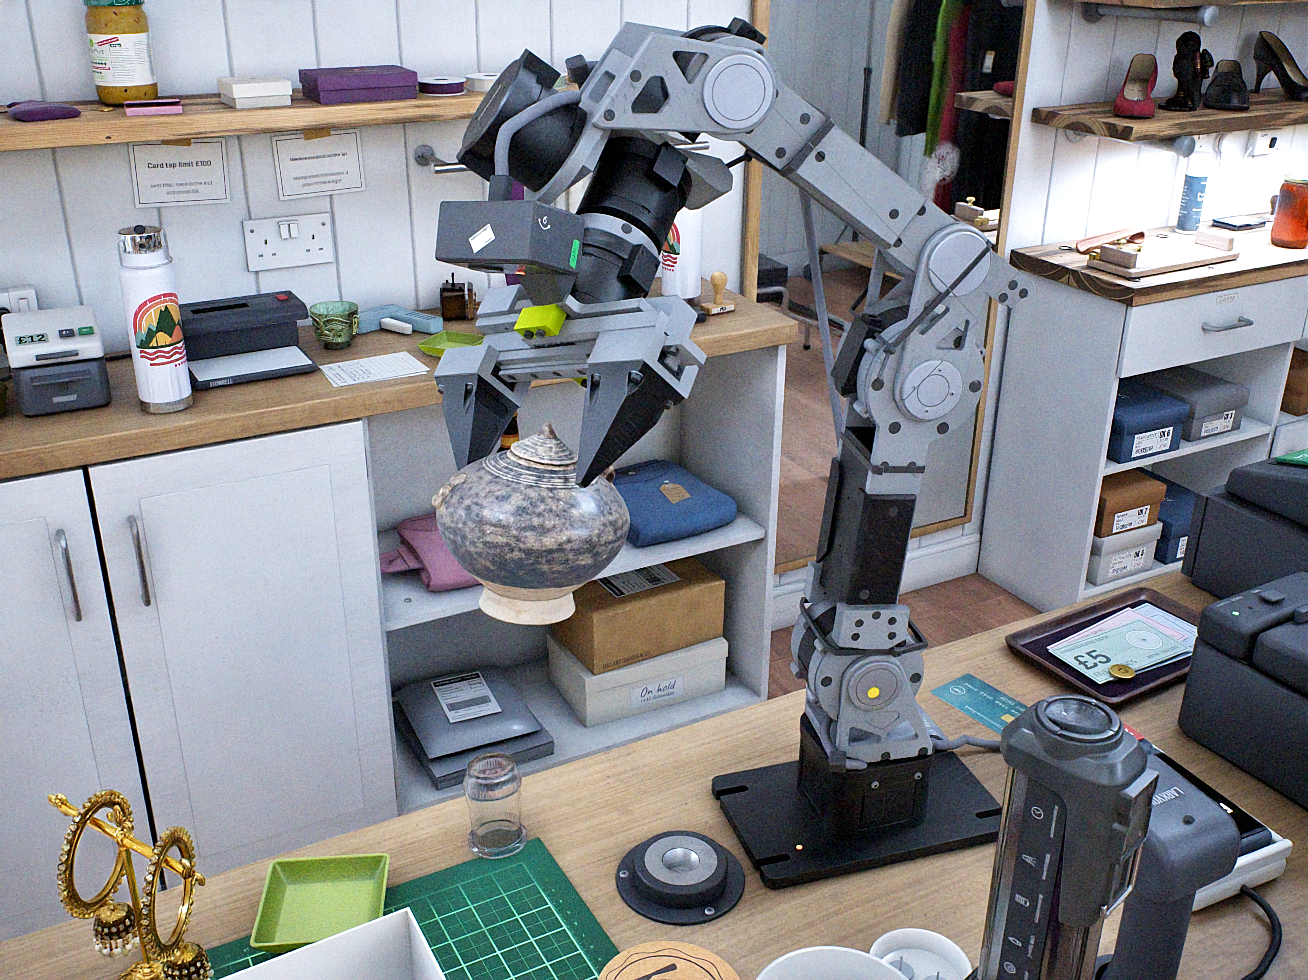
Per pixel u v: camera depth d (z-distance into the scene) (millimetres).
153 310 1806
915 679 952
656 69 726
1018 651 1240
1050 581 3115
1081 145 2996
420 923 914
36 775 1927
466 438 764
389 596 2241
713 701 2626
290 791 2152
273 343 2087
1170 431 2988
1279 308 2981
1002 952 601
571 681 2568
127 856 800
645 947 889
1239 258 2944
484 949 892
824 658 932
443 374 787
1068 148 2980
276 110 1891
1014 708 1168
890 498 878
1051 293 2933
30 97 1933
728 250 2633
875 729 954
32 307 2008
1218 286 2836
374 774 2224
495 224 674
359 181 2214
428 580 2239
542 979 868
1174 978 787
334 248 2242
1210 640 1084
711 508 2462
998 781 1072
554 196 752
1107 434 2878
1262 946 904
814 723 1005
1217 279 2826
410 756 2449
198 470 1876
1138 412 2929
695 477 2594
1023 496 3141
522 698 2630
